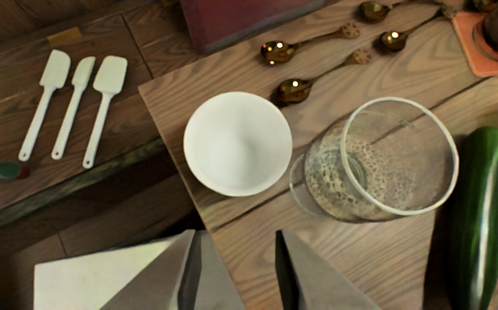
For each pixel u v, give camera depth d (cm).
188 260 8.6
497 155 26.1
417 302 25.5
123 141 57.5
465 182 26.6
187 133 20.9
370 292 25.4
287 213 26.7
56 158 54.8
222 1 57.6
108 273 35.5
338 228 26.7
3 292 86.6
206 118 22.6
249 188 20.9
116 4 66.4
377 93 31.2
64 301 34.2
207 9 57.6
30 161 54.8
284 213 26.7
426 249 26.9
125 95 60.3
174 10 67.3
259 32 67.7
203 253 37.1
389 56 32.7
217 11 58.3
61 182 54.9
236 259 25.2
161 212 97.1
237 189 21.0
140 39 64.3
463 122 31.1
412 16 34.7
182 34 65.7
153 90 29.0
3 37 60.9
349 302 6.5
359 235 26.7
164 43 64.6
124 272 35.7
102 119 57.4
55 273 35.0
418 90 31.8
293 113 29.6
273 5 61.9
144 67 62.5
